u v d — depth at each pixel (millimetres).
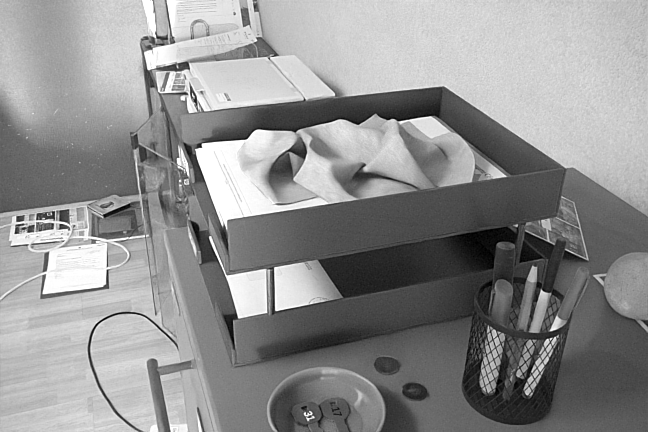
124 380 2086
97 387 2059
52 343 2230
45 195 2967
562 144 1089
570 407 610
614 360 665
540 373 565
